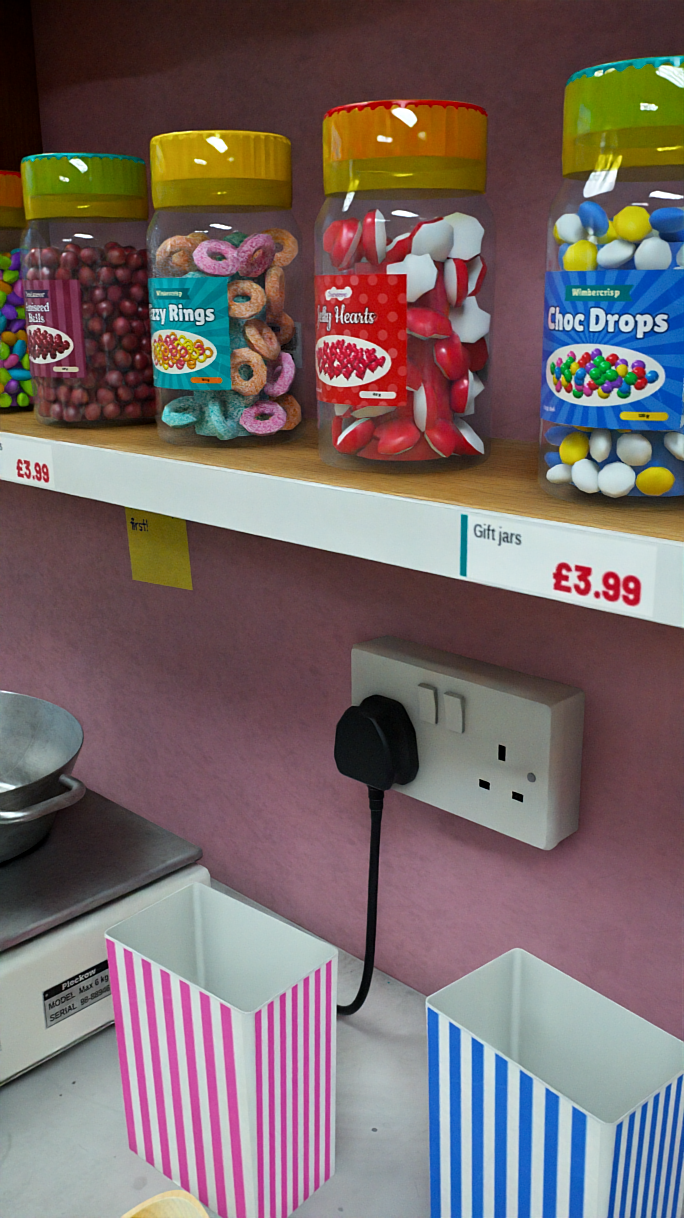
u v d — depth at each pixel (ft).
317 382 1.628
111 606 2.925
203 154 1.718
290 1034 1.722
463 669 2.028
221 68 2.222
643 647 1.823
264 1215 1.767
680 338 1.236
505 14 1.756
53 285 2.032
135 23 2.374
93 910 2.217
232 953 1.970
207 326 1.776
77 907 2.152
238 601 2.544
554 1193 1.518
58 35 2.570
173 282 1.777
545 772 1.896
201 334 1.781
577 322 1.283
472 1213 1.679
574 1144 1.464
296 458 1.735
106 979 2.214
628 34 1.624
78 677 3.122
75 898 2.175
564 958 2.084
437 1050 1.657
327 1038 1.805
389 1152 1.957
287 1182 1.799
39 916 2.114
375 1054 2.205
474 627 2.067
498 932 2.189
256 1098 1.687
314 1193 1.871
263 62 2.139
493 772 1.978
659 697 1.822
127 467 1.833
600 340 1.266
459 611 2.085
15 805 2.195
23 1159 1.951
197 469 1.704
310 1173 1.848
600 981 2.035
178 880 2.328
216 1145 1.775
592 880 1.999
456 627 2.098
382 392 1.533
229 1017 1.661
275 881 2.672
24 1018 2.088
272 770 2.589
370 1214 1.827
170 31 2.303
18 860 2.321
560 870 2.046
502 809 1.982
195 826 2.865
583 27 1.670
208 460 1.726
